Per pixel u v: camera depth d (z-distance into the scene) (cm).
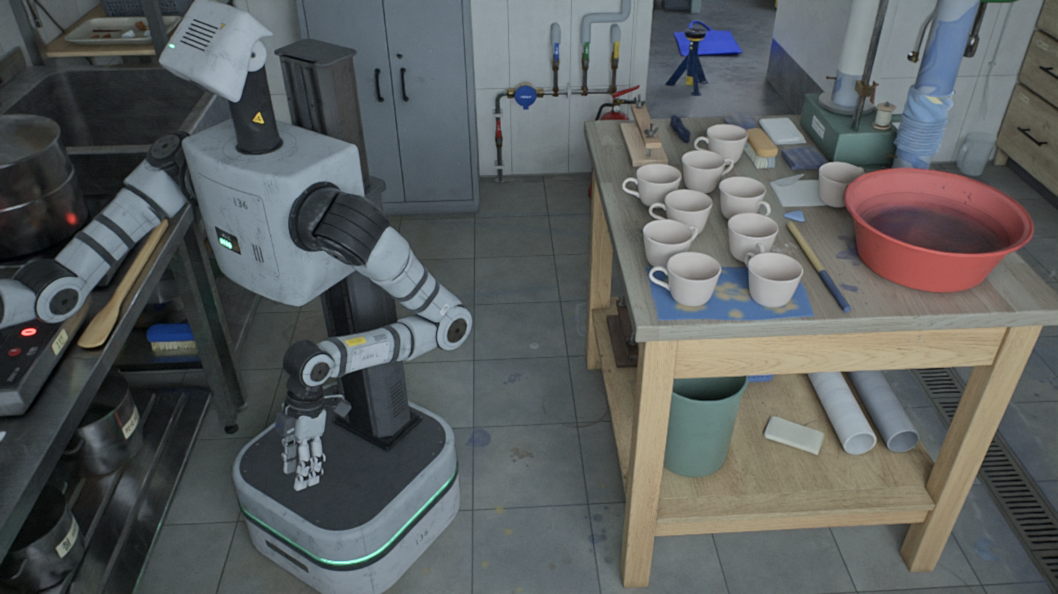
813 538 205.3
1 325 137.2
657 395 158.1
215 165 139.8
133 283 170.8
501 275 301.0
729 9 564.8
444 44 296.3
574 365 259.6
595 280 238.0
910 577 195.9
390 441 195.2
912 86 176.6
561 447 230.8
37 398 142.4
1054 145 328.5
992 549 202.3
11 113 214.8
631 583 192.6
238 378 236.2
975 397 166.3
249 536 206.5
